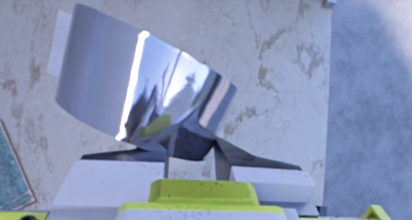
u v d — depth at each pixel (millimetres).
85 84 104
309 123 451
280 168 117
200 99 115
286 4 447
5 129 388
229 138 434
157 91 105
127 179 93
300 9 450
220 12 432
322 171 453
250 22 438
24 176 387
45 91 398
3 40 389
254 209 75
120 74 100
